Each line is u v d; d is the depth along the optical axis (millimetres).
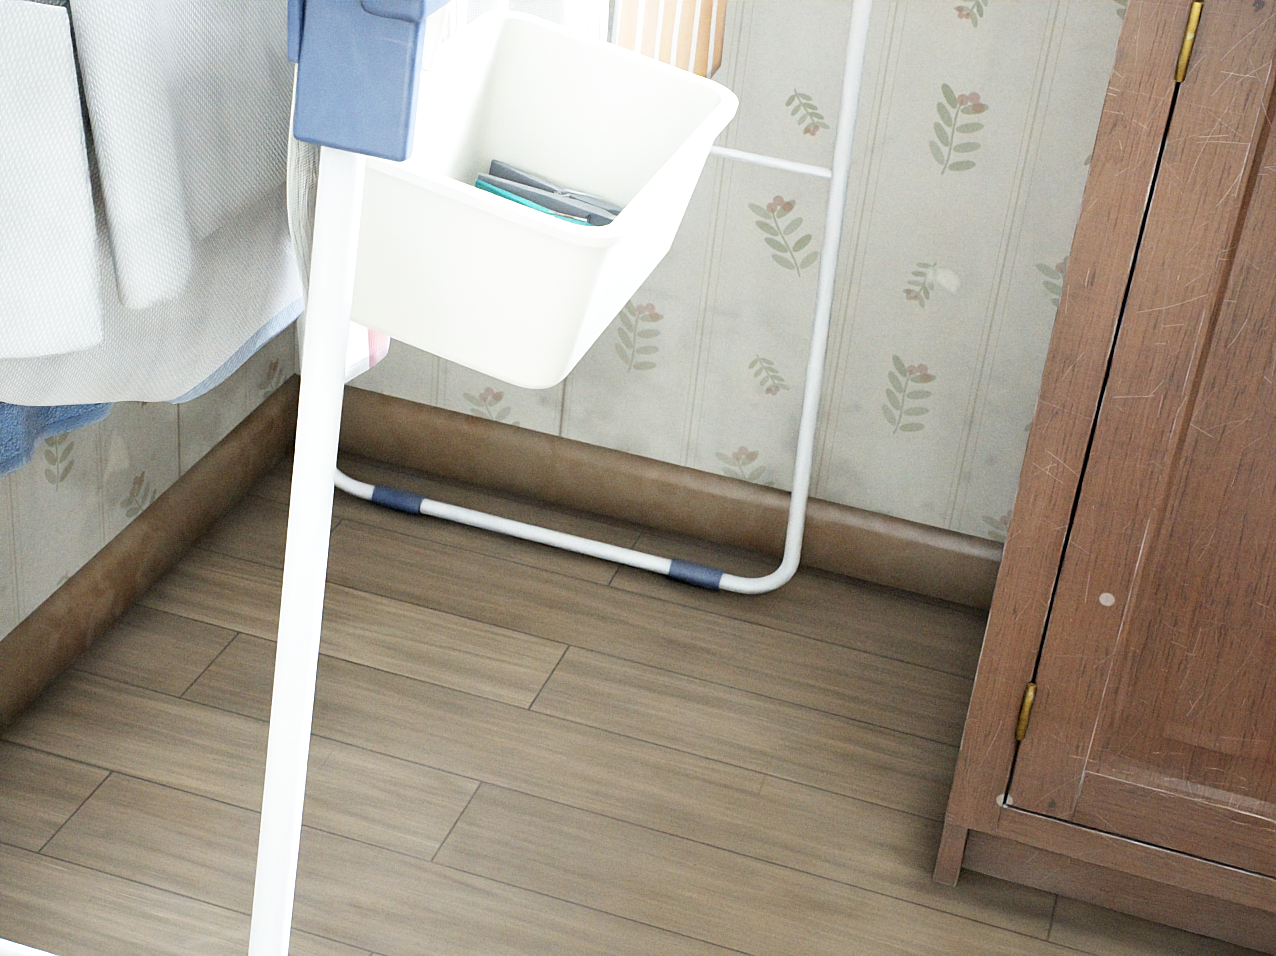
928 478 1973
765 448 2012
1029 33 1748
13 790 1640
